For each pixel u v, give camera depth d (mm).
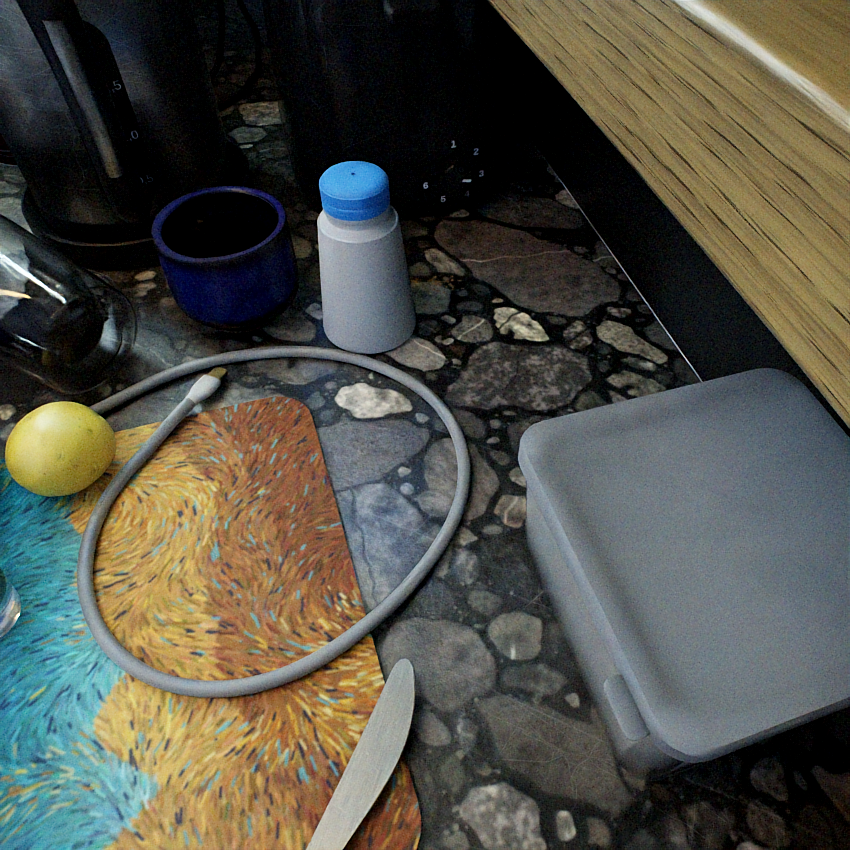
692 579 254
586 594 252
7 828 272
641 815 278
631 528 267
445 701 307
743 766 289
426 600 337
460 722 301
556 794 283
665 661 234
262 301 429
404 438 401
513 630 328
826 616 244
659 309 465
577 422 299
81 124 378
